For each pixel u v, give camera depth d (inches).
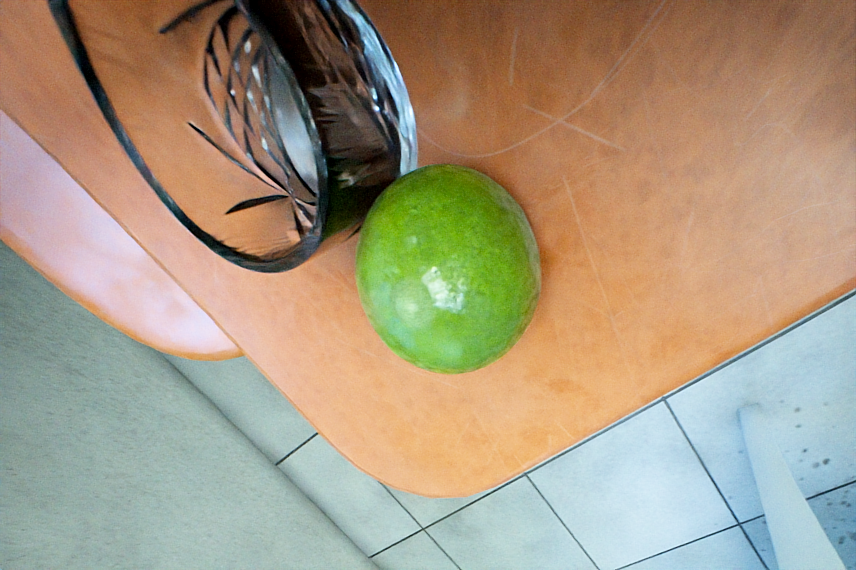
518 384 8.92
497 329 6.38
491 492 46.57
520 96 6.82
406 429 9.94
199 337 23.60
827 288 7.23
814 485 39.73
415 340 6.31
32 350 39.39
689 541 45.02
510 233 6.07
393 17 6.80
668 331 7.92
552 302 8.04
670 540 45.38
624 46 6.44
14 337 39.08
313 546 50.20
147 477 41.23
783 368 35.46
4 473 35.57
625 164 6.92
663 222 7.17
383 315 6.25
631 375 8.41
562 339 8.32
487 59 6.73
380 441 10.24
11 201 22.38
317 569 49.64
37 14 7.91
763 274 7.27
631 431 40.29
